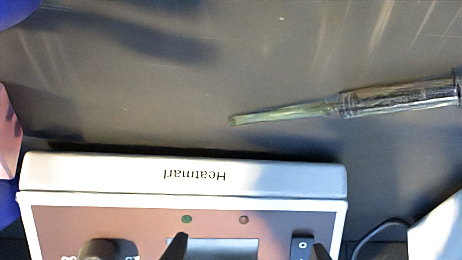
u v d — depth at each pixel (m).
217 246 0.336
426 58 0.239
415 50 0.233
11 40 0.213
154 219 0.317
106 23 0.205
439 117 0.301
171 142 0.319
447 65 0.246
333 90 0.265
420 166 0.379
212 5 0.197
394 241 0.632
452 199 0.411
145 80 0.248
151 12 0.200
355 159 0.360
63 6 0.195
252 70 0.243
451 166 0.382
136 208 0.310
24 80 0.244
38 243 0.312
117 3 0.194
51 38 0.213
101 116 0.282
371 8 0.203
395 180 0.408
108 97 0.262
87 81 0.247
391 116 0.297
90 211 0.306
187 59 0.232
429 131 0.319
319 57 0.235
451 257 0.407
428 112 0.294
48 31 0.209
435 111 0.293
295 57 0.234
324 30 0.216
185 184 0.315
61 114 0.278
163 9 0.199
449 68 0.249
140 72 0.241
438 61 0.242
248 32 0.215
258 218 0.330
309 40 0.222
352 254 0.528
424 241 0.468
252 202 0.323
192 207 0.317
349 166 0.373
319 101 0.276
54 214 0.303
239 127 0.303
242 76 0.248
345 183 0.341
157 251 0.330
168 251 0.127
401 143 0.336
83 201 0.302
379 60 0.239
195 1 0.195
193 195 0.315
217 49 0.226
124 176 0.308
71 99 0.263
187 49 0.225
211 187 0.318
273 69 0.243
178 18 0.204
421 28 0.217
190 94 0.263
